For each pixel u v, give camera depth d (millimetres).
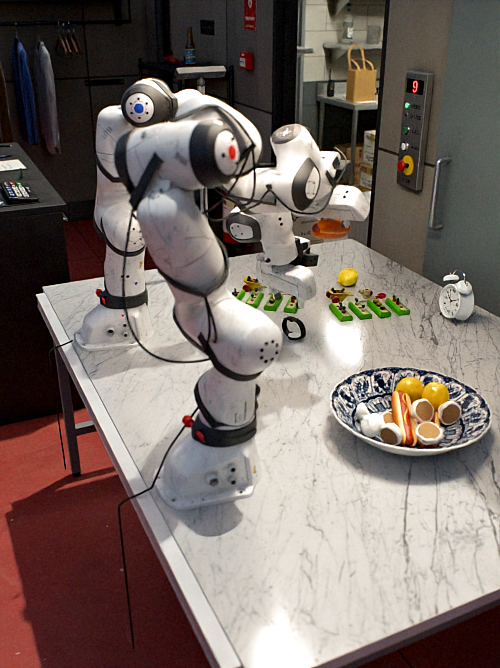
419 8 2475
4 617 2072
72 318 2133
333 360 1894
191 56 4181
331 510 1345
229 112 1180
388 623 1101
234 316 1228
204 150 1061
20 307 2818
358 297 2285
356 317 2144
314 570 1204
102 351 1938
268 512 1339
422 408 1533
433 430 1463
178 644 1990
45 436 2927
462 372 1835
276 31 3475
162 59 4899
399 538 1275
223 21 4015
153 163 1100
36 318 2865
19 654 1954
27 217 2684
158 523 1315
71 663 1930
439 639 2005
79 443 2883
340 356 1915
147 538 2381
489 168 2234
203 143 1061
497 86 2136
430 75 2463
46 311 2187
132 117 1668
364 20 5910
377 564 1217
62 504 2537
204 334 1266
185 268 1142
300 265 1880
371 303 2197
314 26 5748
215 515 1331
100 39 5201
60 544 2352
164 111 1679
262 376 1814
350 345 1974
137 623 2057
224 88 4177
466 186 2347
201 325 1270
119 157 1143
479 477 1436
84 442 2889
